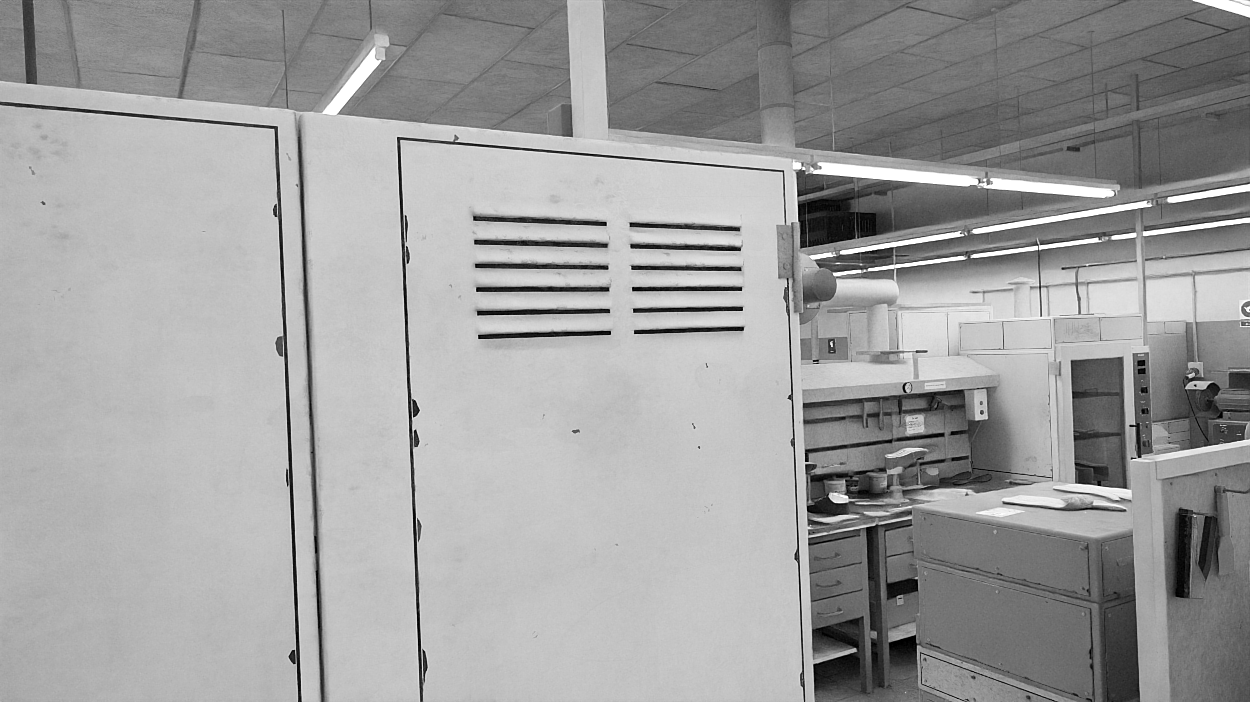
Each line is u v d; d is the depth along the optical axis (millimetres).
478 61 5782
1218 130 7809
